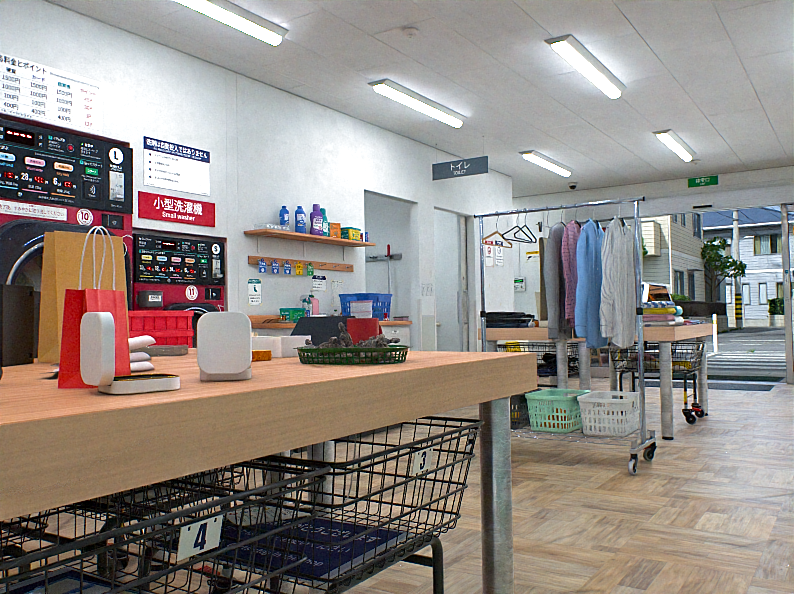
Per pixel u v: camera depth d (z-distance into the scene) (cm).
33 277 432.3
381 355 152.3
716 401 692.9
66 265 178.4
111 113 408.8
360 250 608.9
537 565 247.9
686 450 449.7
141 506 146.9
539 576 237.4
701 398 600.2
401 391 130.0
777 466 398.9
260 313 504.9
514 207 1035.7
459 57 472.5
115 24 410.7
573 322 413.7
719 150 758.0
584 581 232.3
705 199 888.6
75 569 135.5
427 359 163.1
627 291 420.0
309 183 555.0
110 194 401.2
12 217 355.9
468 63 484.0
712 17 415.3
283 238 526.0
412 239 694.4
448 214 918.8
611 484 363.6
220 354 113.1
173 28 417.7
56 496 74.1
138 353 137.7
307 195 552.5
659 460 420.6
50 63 378.7
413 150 687.6
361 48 453.7
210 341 112.9
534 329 538.8
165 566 250.1
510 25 421.8
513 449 463.0
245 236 495.0
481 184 810.2
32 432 72.2
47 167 370.9
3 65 357.3
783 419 570.9
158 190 434.6
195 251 451.8
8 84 359.1
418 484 370.8
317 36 433.2
